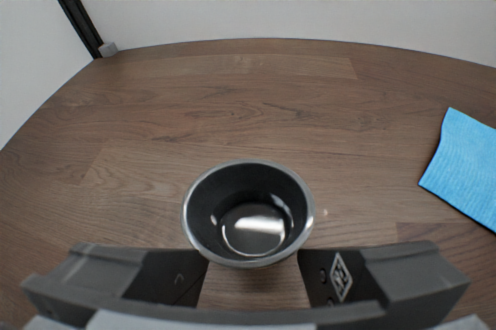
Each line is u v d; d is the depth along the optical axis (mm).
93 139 298
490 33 298
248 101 312
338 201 204
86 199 230
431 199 190
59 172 262
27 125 360
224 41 476
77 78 463
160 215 211
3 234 202
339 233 183
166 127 294
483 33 306
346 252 60
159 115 313
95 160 269
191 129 286
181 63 419
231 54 422
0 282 159
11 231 205
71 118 345
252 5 398
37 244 193
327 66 363
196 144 268
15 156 300
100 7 413
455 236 161
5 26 267
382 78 331
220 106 311
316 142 253
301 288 157
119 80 410
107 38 503
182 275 79
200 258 110
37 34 344
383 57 382
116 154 272
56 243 194
